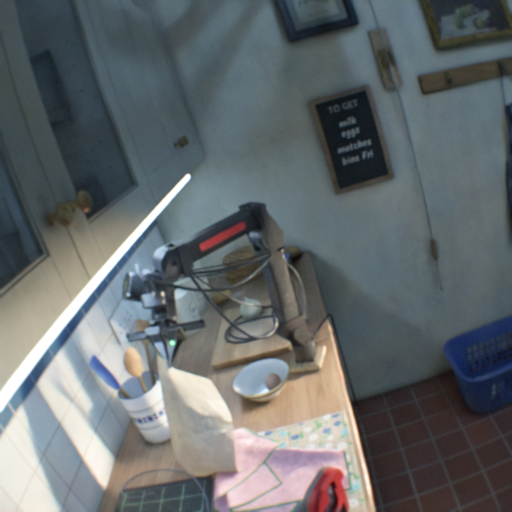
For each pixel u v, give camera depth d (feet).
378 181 6.287
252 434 3.323
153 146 3.837
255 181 6.397
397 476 5.732
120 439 3.687
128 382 3.699
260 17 5.643
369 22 5.631
